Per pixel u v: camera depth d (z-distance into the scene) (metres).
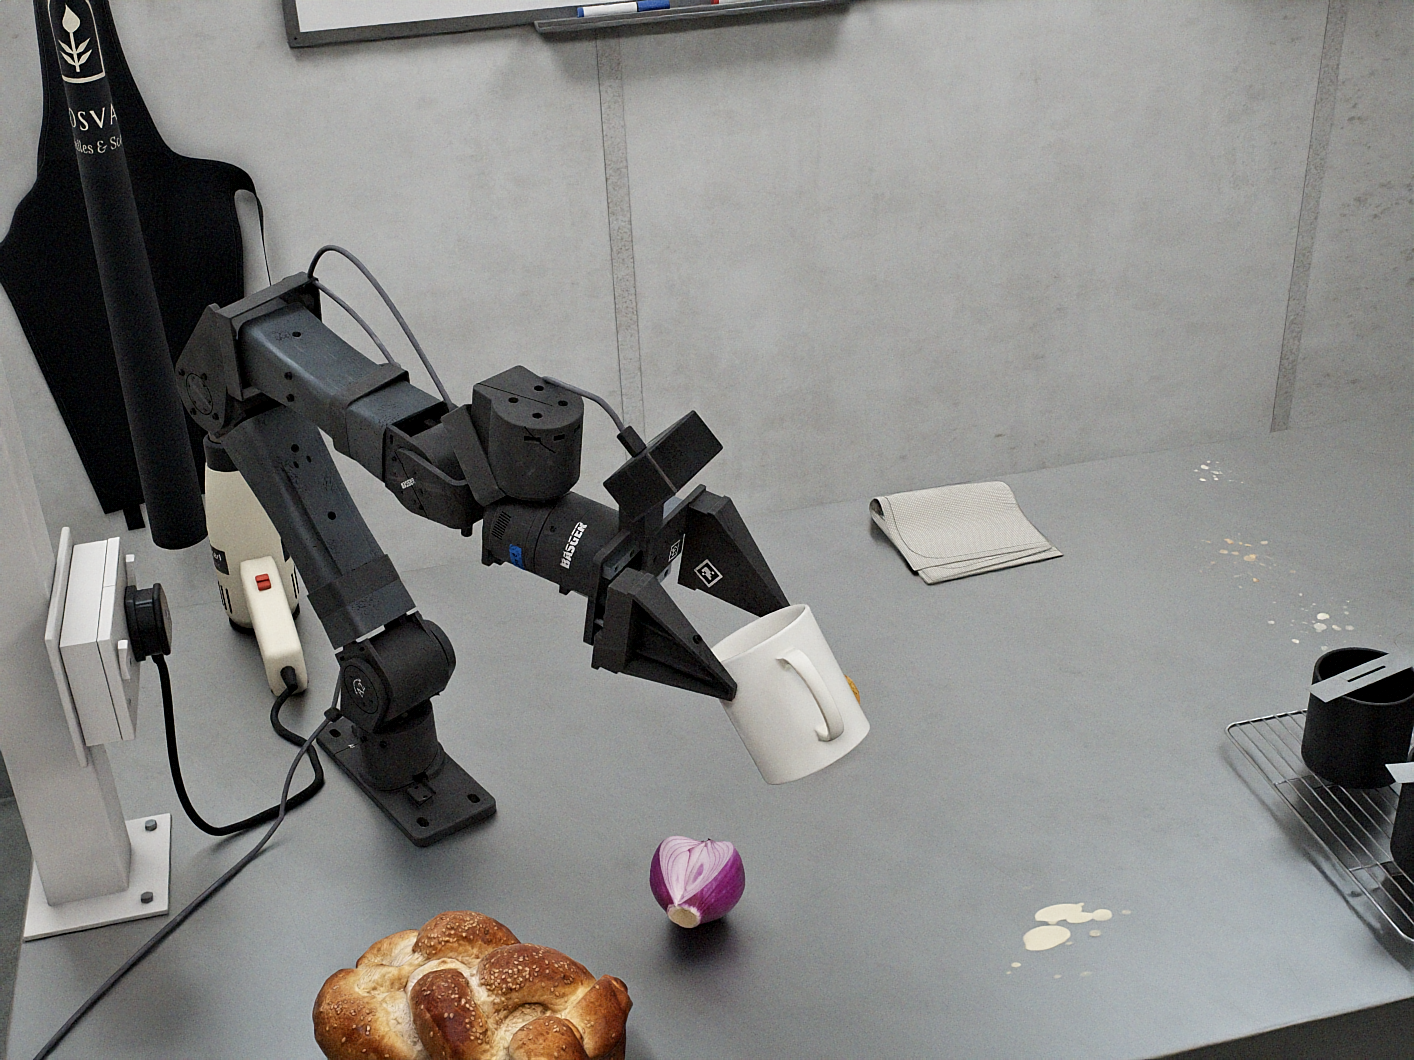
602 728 1.494
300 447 1.350
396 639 1.360
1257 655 1.553
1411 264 3.098
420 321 2.678
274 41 2.426
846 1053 1.162
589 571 1.128
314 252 2.584
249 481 1.356
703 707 1.515
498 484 1.127
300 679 1.551
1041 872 1.312
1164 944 1.240
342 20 2.419
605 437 2.856
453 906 1.304
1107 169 2.853
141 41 2.382
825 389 2.918
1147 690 1.512
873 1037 1.174
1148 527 1.759
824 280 2.820
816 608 1.649
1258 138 2.897
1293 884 1.290
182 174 2.457
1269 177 2.938
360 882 1.331
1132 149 2.847
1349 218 3.018
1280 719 1.468
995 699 1.509
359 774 1.431
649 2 2.489
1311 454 1.883
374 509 2.812
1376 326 3.145
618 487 1.078
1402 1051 1.265
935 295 2.885
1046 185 2.839
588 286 2.721
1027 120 2.774
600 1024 1.133
